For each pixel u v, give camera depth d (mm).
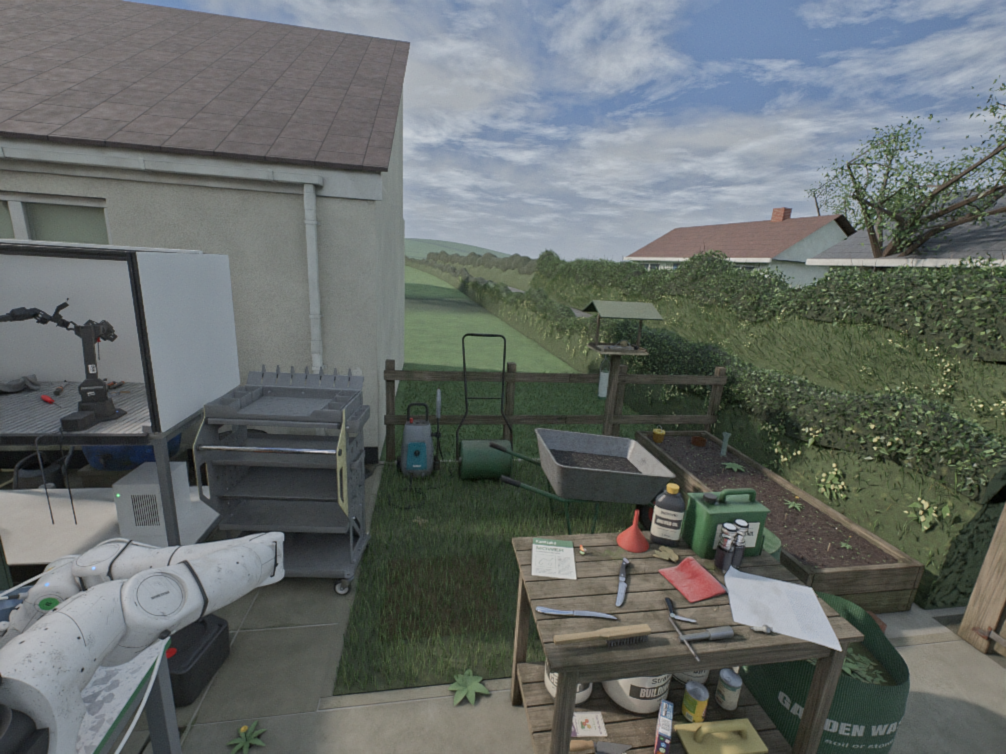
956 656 2213
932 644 2282
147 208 3154
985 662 2187
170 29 5024
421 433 3572
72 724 520
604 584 1460
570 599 1384
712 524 1584
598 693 1661
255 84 4141
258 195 3247
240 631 2109
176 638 1884
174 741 1228
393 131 3799
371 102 4242
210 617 1964
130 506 2340
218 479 2258
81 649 543
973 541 2447
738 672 1946
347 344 3617
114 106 3363
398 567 2589
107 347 2674
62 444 1959
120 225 3152
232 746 1618
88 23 4749
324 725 1709
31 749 479
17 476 2847
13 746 472
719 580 1512
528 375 3942
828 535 2739
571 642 1189
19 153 2850
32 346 2612
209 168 3039
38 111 3126
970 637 2293
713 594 1431
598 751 1454
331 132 3596
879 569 2380
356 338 3616
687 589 1452
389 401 3813
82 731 942
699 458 3794
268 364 3554
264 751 1608
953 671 2124
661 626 1300
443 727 1728
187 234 3235
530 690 1656
